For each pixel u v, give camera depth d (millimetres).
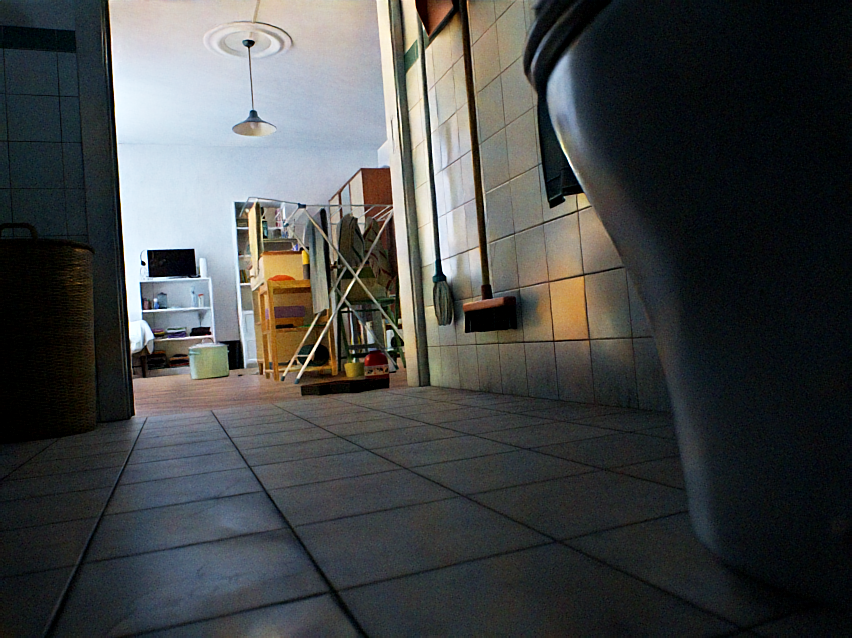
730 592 429
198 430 1611
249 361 7201
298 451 1164
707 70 383
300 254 4423
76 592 529
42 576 576
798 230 368
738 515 454
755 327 414
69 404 1724
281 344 4342
